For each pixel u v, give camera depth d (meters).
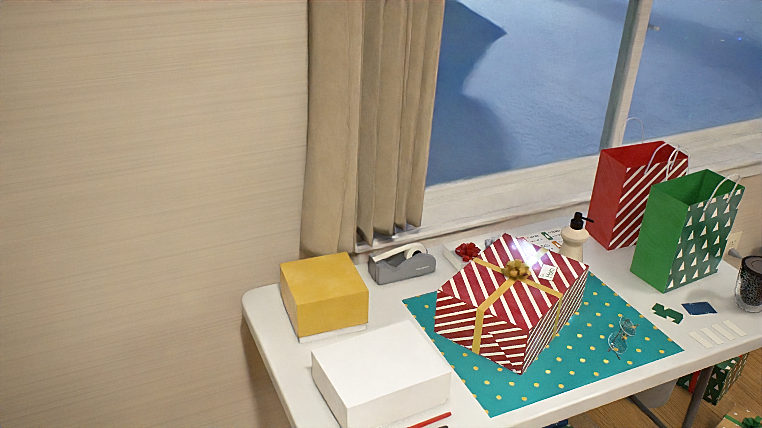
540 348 1.480
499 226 2.020
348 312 1.501
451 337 1.515
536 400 1.375
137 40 1.369
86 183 1.465
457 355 1.482
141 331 1.698
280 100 1.558
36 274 1.515
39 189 1.430
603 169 1.814
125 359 1.718
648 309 1.638
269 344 1.497
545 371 1.447
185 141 1.511
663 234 1.647
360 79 1.460
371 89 1.520
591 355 1.493
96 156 1.446
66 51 1.325
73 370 1.671
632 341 1.537
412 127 1.626
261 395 1.968
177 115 1.476
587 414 2.332
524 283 1.510
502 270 1.517
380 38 1.434
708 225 1.646
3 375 1.600
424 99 1.608
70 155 1.423
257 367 1.911
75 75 1.353
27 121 1.357
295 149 1.634
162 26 1.376
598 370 1.454
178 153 1.518
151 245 1.598
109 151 1.452
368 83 1.525
